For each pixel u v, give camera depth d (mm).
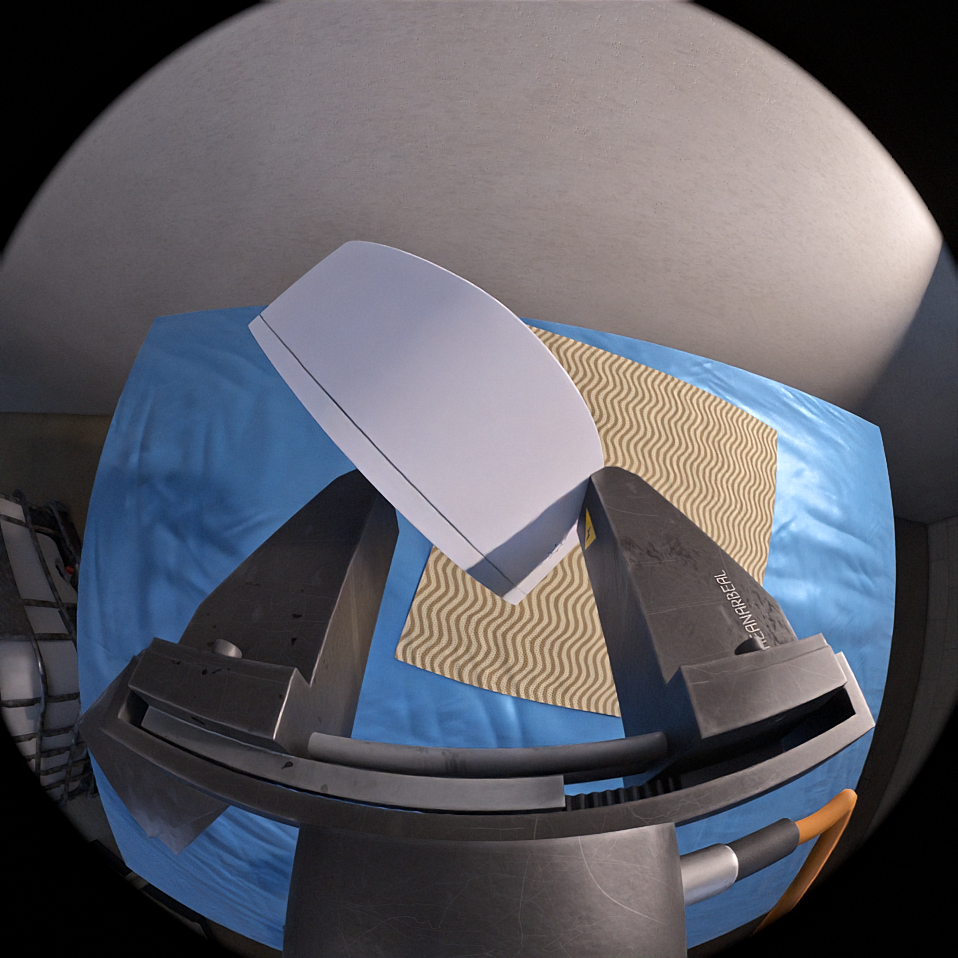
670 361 380
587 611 310
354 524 91
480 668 294
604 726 284
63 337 569
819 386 554
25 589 557
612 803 51
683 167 267
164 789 209
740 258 361
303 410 346
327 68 186
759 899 187
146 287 480
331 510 96
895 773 762
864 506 352
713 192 284
